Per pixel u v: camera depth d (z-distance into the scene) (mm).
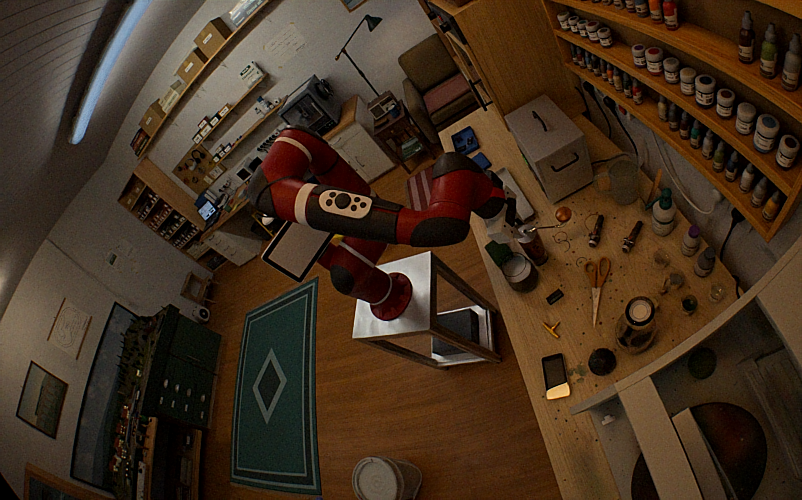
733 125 351
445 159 611
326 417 1638
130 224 2993
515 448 1070
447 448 1210
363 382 1735
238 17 2288
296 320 2459
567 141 810
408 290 1121
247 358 2420
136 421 1268
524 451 1039
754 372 298
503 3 854
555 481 860
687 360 450
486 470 1041
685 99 441
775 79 226
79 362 1375
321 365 1987
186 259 3723
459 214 546
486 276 1866
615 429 443
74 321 1572
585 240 821
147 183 2888
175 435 1815
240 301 3189
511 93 1053
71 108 1109
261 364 2274
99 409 1272
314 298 2540
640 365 519
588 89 899
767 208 309
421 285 1119
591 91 900
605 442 433
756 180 368
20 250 957
